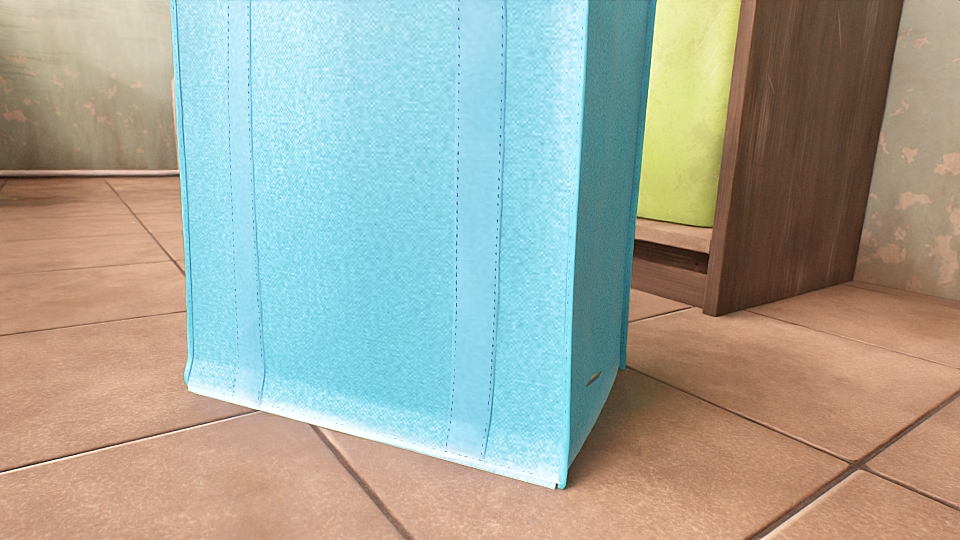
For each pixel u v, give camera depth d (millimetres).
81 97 2263
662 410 474
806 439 435
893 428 458
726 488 369
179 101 433
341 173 360
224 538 306
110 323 632
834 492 370
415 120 342
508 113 334
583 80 316
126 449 387
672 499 355
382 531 316
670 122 833
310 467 374
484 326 363
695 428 446
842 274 944
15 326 611
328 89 350
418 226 357
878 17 842
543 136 333
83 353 547
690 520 336
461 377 377
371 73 340
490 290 357
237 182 420
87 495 338
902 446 430
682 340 646
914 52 882
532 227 344
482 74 331
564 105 325
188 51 424
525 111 332
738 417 467
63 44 2199
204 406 452
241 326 449
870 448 426
